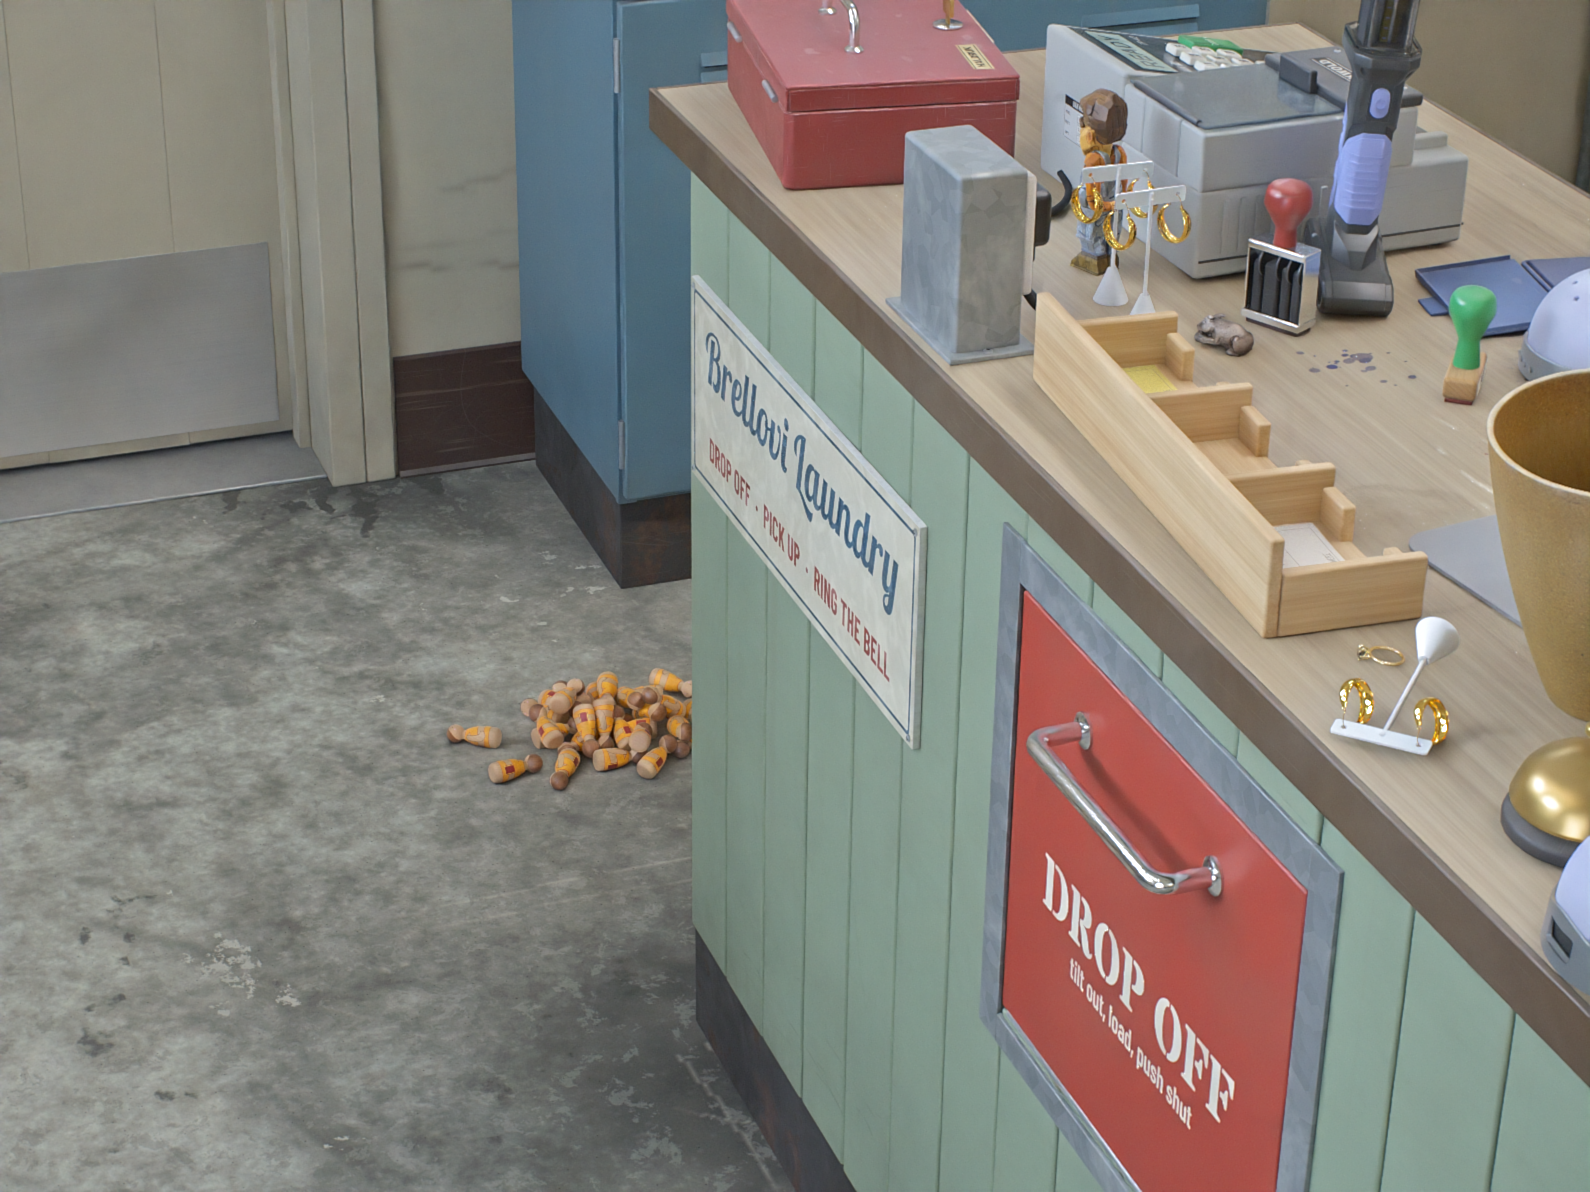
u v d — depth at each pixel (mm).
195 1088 2890
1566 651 1636
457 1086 2899
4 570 3808
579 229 3683
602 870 3230
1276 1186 1831
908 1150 2450
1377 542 1858
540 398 4014
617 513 3748
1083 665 1982
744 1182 2780
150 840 3269
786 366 2446
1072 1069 2099
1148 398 1887
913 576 2232
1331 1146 1758
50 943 3097
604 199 3564
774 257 2434
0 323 3945
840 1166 2635
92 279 3962
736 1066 2888
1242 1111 1857
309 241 3928
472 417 4058
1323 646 1742
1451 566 1824
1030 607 2050
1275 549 1722
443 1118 2856
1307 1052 1761
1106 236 2117
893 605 2280
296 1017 2992
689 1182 2779
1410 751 1629
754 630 2625
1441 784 1611
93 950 3087
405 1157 2804
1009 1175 2246
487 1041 2962
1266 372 2080
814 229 2303
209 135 3935
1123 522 1877
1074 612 1979
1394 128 2135
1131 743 1930
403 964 3074
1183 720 1851
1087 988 2053
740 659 2674
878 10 2505
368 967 3069
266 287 4049
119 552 3855
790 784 2595
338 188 3849
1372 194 2153
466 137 3892
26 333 3962
